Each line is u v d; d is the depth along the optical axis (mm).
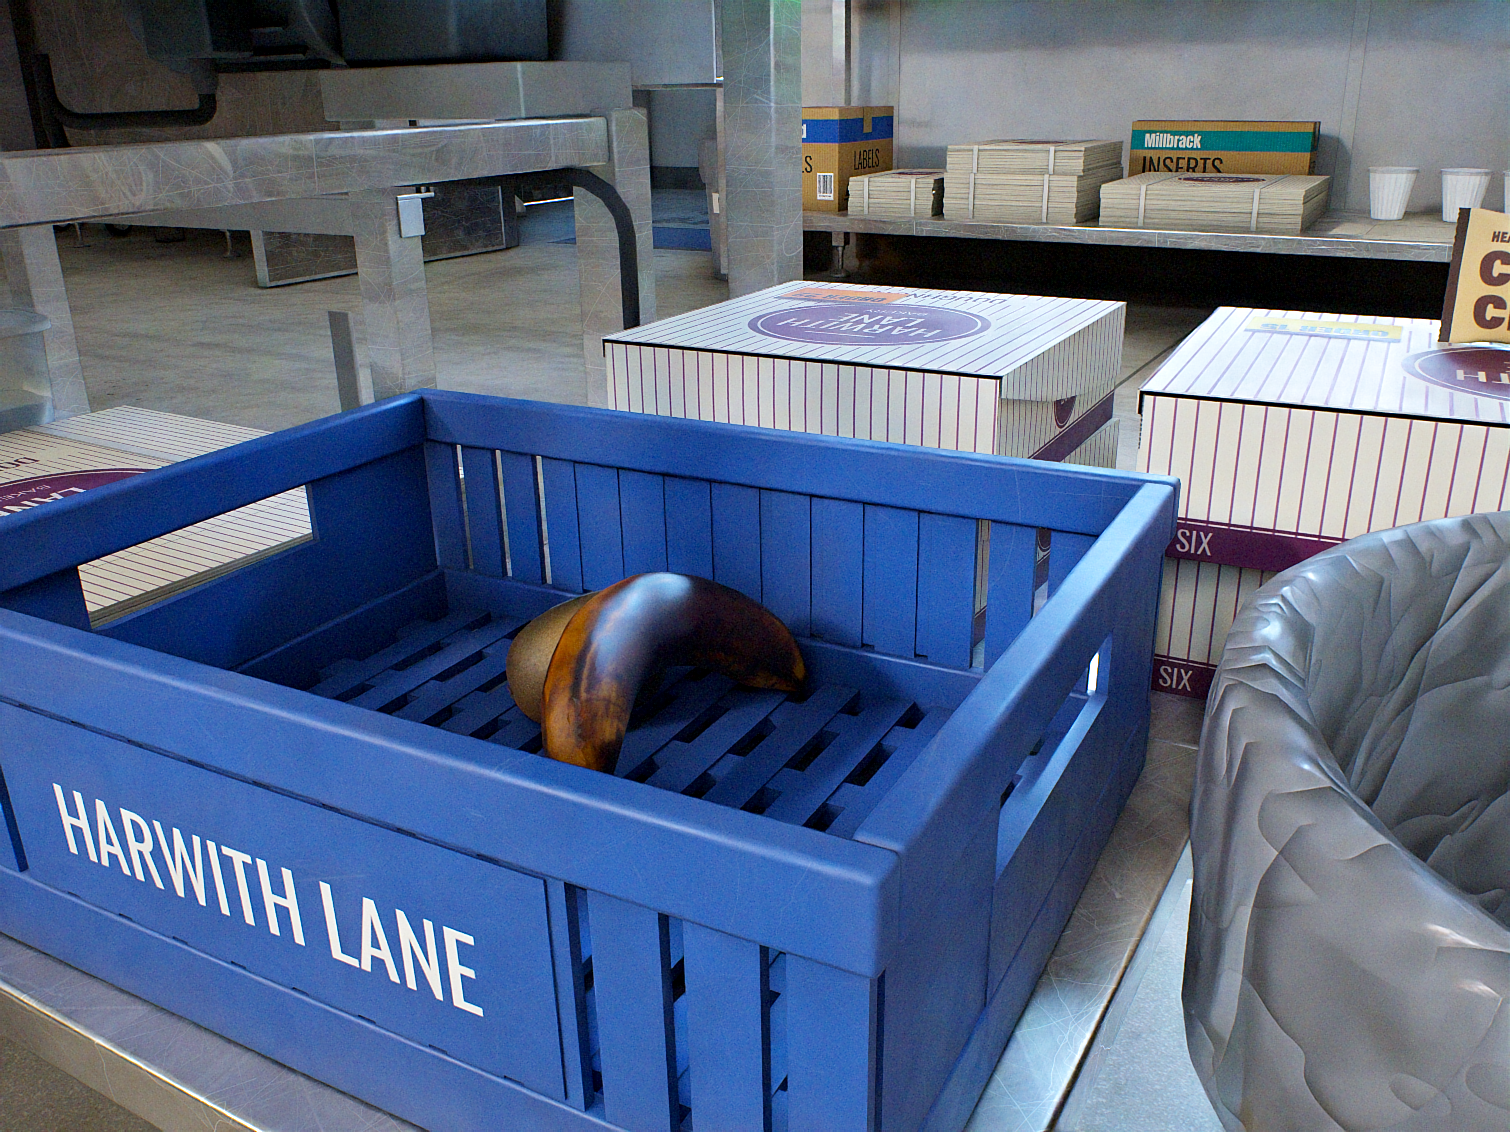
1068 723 504
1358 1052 215
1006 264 3628
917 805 255
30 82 1289
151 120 894
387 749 284
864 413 592
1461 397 488
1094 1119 712
